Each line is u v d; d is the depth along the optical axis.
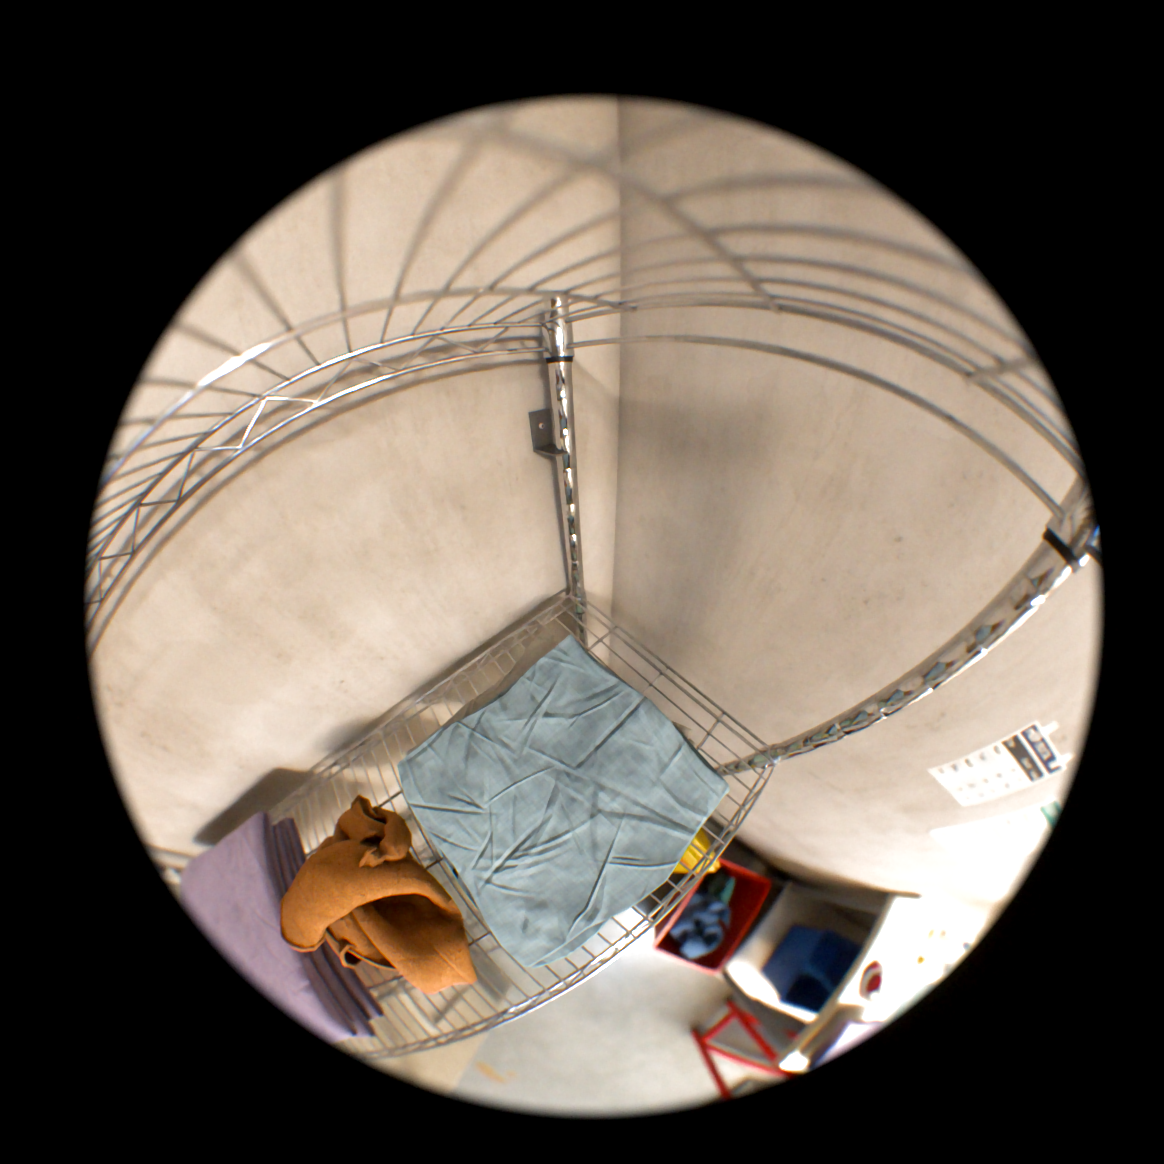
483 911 0.133
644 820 0.193
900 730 0.204
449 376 0.170
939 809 0.134
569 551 0.385
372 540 0.209
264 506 0.108
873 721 0.134
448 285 0.055
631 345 0.246
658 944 0.581
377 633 0.264
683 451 0.303
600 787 0.213
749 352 0.166
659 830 0.187
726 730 0.577
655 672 0.702
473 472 0.253
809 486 0.207
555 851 0.177
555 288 0.159
